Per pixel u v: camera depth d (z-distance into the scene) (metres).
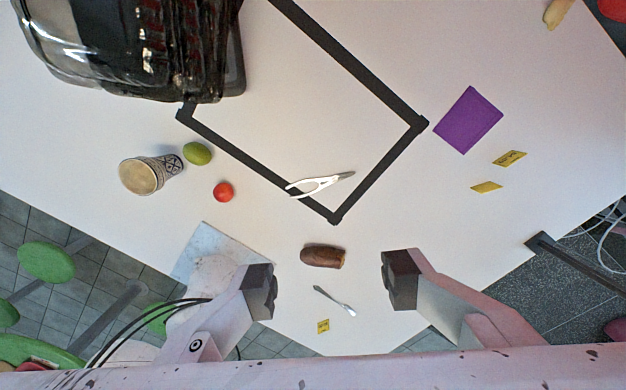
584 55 0.458
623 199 1.355
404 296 0.079
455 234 0.647
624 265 1.550
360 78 0.495
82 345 1.400
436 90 0.497
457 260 0.684
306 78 0.500
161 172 0.493
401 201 0.612
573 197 0.583
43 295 1.981
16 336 1.033
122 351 0.405
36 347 1.029
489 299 0.060
